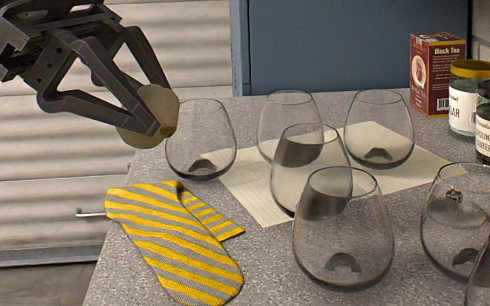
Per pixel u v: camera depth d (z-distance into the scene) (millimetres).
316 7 1083
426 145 822
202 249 567
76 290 1931
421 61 946
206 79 2061
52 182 2060
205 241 579
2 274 2033
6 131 2026
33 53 365
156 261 552
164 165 780
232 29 1617
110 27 439
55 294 1913
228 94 2070
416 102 975
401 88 1117
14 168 2052
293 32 1087
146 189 682
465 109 822
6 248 2082
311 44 1092
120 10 2012
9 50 345
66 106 360
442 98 932
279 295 501
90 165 2067
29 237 2075
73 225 2087
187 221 618
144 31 2029
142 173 757
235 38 1361
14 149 2039
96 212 2079
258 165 770
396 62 1109
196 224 611
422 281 514
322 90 1107
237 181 724
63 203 2073
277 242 584
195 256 557
